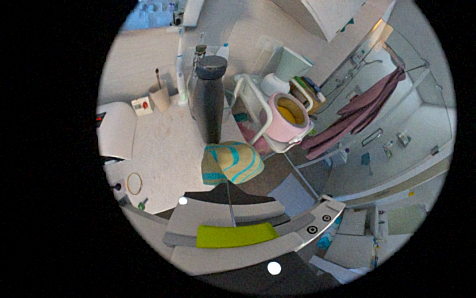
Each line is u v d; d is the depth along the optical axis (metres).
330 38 0.273
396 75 0.161
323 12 0.126
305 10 0.128
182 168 0.121
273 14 0.201
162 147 0.099
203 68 0.069
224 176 0.085
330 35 0.252
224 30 0.181
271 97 0.287
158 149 0.085
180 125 0.176
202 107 0.105
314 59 0.676
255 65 0.447
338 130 0.582
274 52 0.394
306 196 0.943
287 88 0.436
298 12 0.162
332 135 0.615
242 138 0.294
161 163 0.076
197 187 0.121
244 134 0.574
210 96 0.103
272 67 0.536
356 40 0.336
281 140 0.303
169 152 0.112
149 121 0.082
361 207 0.666
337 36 0.436
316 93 0.601
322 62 0.638
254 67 0.456
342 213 0.847
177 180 0.090
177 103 0.194
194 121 0.219
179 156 0.132
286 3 0.124
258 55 0.395
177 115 0.180
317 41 0.468
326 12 0.125
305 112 0.347
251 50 0.344
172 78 0.164
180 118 0.185
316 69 0.697
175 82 0.188
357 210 0.678
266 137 0.293
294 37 0.376
